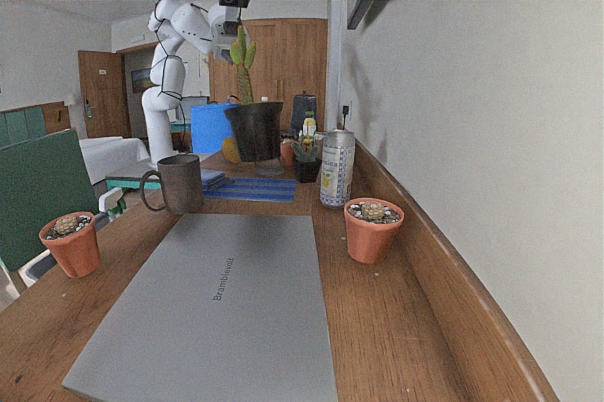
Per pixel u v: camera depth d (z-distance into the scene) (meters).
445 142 0.258
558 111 0.101
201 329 0.193
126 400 0.121
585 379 0.060
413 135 0.355
